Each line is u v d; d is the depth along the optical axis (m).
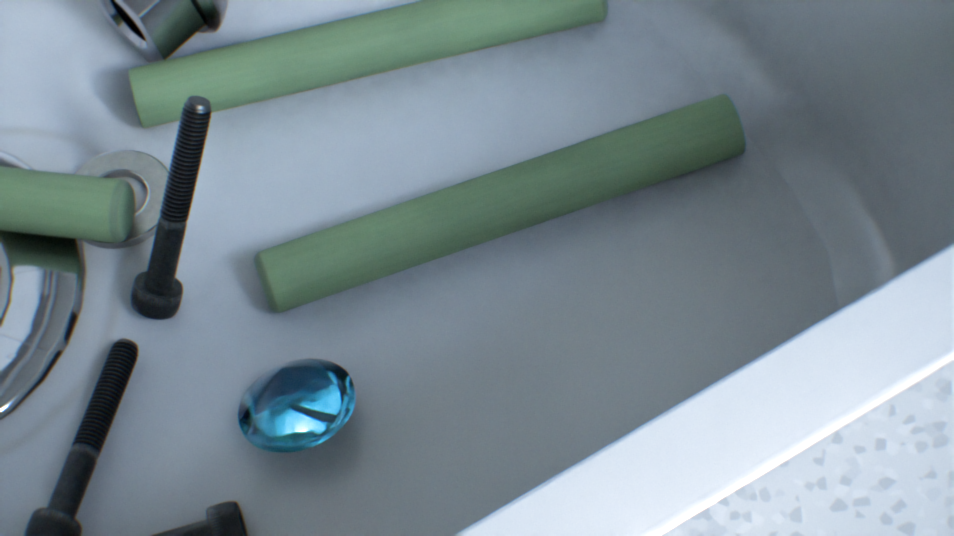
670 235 0.422
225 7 0.444
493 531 0.257
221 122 0.443
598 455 0.262
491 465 0.401
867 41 0.406
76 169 0.440
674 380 0.407
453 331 0.415
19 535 0.400
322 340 0.416
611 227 0.424
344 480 0.401
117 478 0.405
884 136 0.412
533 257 0.422
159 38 0.438
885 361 0.265
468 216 0.416
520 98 0.441
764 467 0.260
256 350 0.416
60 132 0.445
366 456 0.403
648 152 0.420
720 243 0.421
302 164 0.437
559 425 0.404
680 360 0.409
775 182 0.427
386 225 0.414
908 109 0.403
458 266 0.422
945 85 0.392
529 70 0.444
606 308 0.415
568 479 0.260
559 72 0.443
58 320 0.421
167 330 0.420
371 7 0.455
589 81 0.442
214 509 0.391
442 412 0.407
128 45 0.455
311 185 0.434
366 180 0.434
